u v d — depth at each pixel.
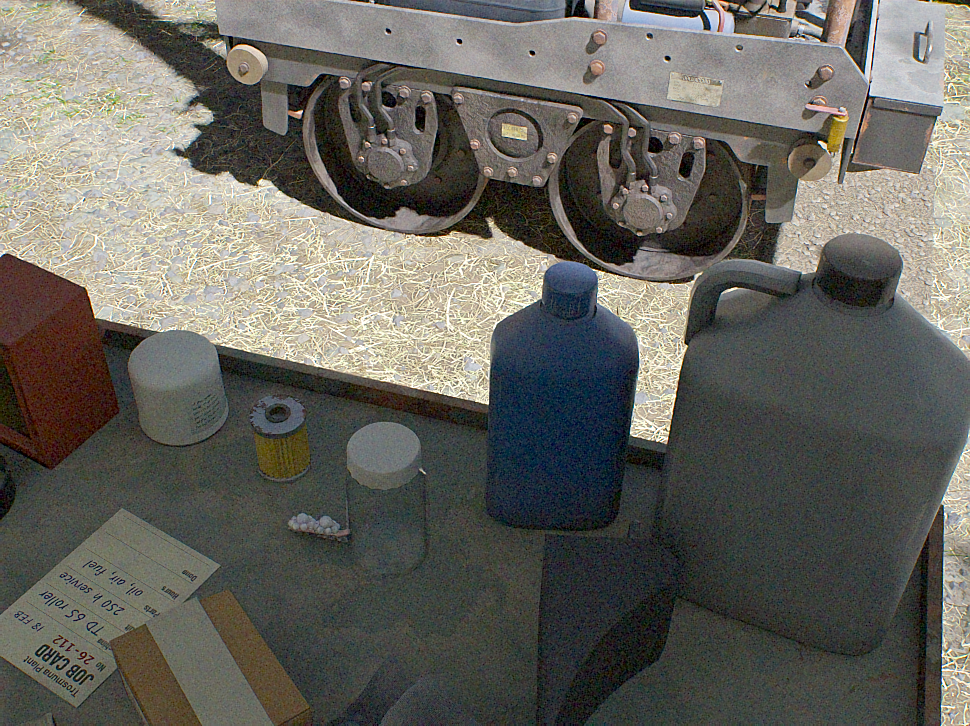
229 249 2.527
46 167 2.741
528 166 2.331
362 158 2.425
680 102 2.144
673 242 2.500
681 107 2.150
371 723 0.802
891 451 0.726
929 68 2.129
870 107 2.074
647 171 2.276
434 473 0.996
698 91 2.119
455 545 0.940
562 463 0.896
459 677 0.852
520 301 2.413
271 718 0.758
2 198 2.647
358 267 2.491
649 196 2.287
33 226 2.573
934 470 0.728
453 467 1.001
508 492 0.922
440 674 0.854
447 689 0.845
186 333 1.008
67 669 0.849
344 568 0.922
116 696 0.836
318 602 0.898
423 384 2.234
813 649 0.876
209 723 0.754
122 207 2.624
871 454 0.733
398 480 0.844
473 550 0.937
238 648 0.797
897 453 0.725
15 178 2.706
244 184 2.705
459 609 0.896
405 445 0.857
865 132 2.107
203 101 2.970
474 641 0.875
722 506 0.817
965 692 1.769
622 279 2.473
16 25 3.244
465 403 1.027
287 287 2.437
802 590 0.835
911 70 2.123
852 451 0.737
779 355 0.736
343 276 2.467
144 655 0.791
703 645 0.876
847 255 0.714
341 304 2.401
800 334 0.729
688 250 2.492
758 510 0.804
